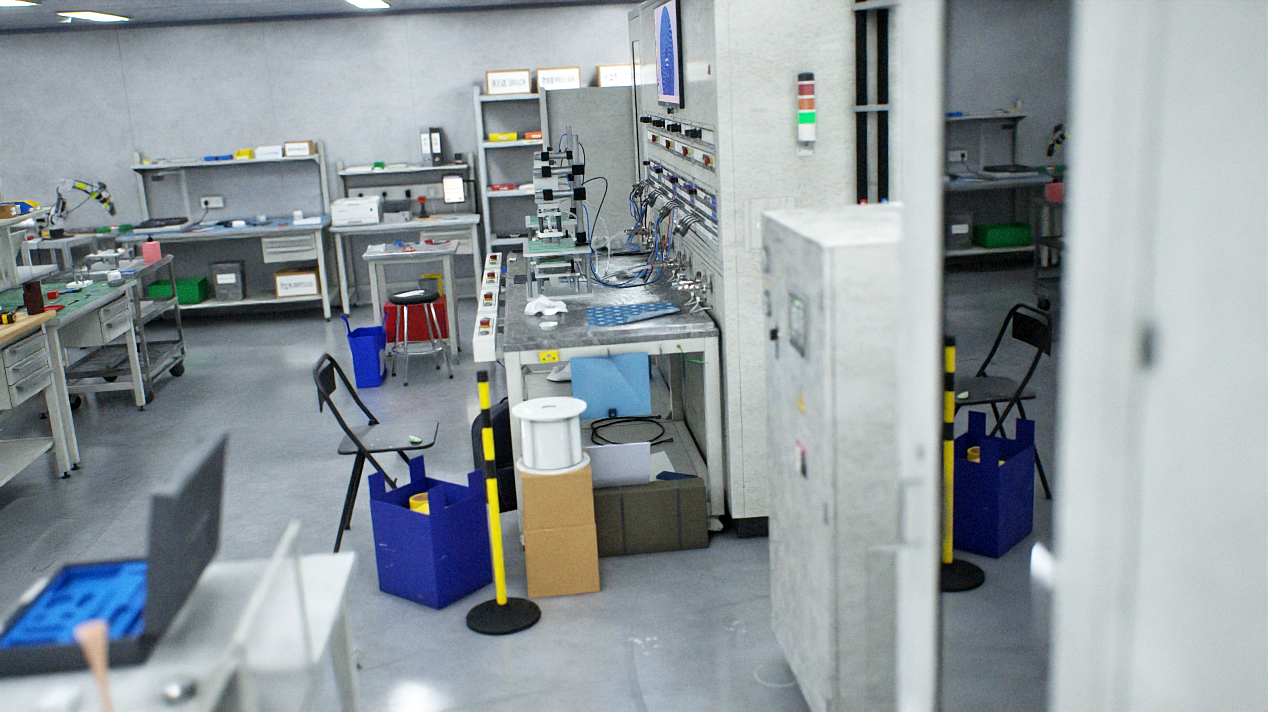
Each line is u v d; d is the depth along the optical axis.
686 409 5.745
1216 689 1.085
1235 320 1.013
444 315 7.706
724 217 4.284
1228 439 1.036
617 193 7.746
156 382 7.719
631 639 3.847
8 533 5.120
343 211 9.342
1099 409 1.271
